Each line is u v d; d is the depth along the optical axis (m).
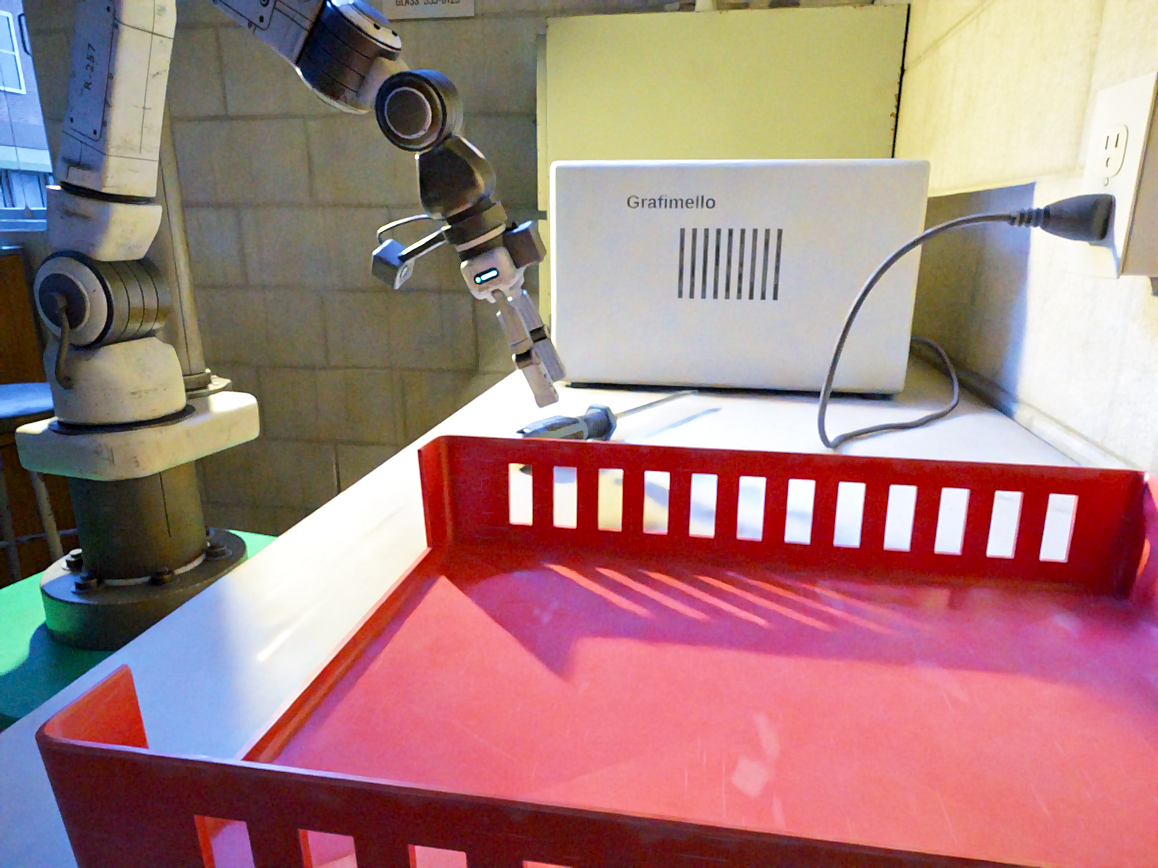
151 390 0.645
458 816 0.149
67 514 2.193
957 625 0.333
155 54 0.574
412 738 0.257
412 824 0.152
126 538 0.655
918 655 0.309
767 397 0.793
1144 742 0.258
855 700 0.280
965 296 0.883
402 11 1.713
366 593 0.367
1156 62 0.510
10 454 2.004
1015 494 0.509
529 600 0.353
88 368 0.614
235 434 0.722
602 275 0.791
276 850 0.160
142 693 0.288
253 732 0.266
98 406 0.622
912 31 1.208
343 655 0.299
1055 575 0.366
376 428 2.011
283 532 2.147
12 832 0.222
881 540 0.376
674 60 1.300
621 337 0.805
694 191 0.754
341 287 1.923
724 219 0.756
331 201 1.863
